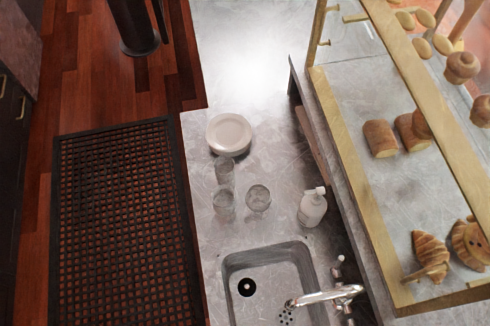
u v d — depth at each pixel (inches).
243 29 65.70
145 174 86.26
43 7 115.62
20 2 94.77
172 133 91.83
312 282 43.69
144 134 91.90
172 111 95.45
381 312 32.80
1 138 75.22
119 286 74.13
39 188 85.04
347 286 30.38
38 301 72.95
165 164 87.97
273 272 50.78
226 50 63.22
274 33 65.18
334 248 42.73
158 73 101.72
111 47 106.71
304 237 43.35
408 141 39.30
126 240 78.78
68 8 115.23
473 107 30.93
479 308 32.85
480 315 32.56
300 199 45.72
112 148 90.18
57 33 109.79
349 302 36.90
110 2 90.04
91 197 83.49
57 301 72.59
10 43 83.18
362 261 35.04
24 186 85.29
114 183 85.14
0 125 75.49
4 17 82.36
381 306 33.05
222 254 42.43
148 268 76.04
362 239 36.07
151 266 76.38
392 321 32.43
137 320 70.91
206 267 41.75
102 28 110.61
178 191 84.11
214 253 42.53
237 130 48.96
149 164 87.51
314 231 43.73
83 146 90.35
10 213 73.54
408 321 32.41
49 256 77.24
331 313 39.27
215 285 40.79
